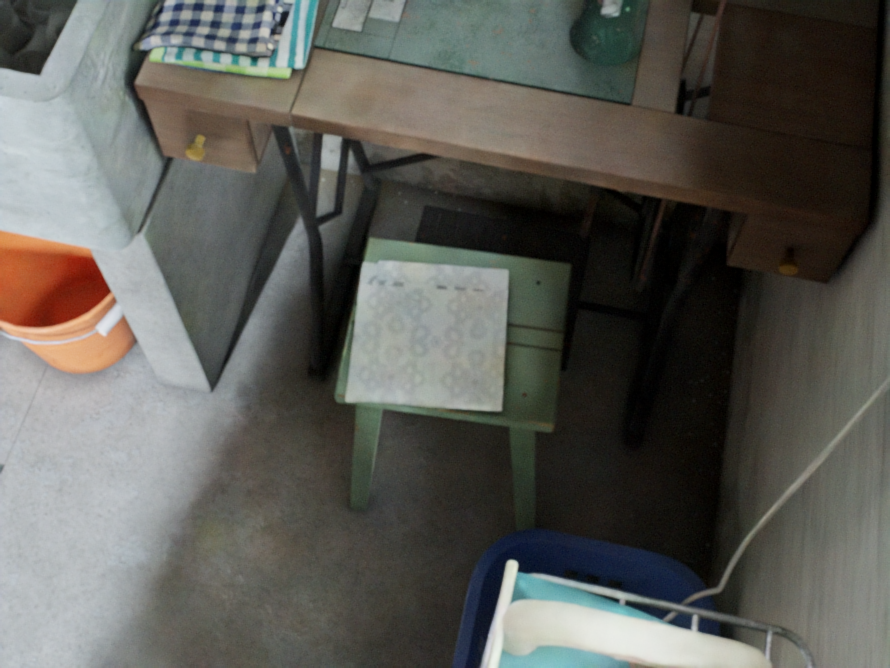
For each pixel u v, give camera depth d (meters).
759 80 1.317
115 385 1.947
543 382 1.469
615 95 1.298
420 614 1.771
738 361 1.934
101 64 1.251
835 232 1.263
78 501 1.847
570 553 1.587
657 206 1.507
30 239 1.906
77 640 1.741
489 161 1.277
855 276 1.278
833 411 1.258
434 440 1.910
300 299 2.035
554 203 2.108
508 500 1.863
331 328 1.974
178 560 1.804
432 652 1.743
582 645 0.778
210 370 1.903
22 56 1.522
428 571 1.803
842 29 1.357
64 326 1.734
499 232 2.008
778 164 1.260
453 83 1.306
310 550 1.816
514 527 1.841
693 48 1.674
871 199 1.275
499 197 2.130
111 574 1.791
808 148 1.271
